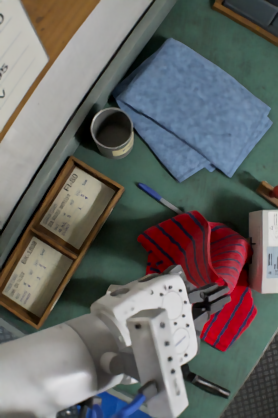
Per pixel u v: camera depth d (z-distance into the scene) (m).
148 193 0.757
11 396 0.277
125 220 0.760
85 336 0.337
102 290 0.750
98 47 0.627
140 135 0.765
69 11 0.422
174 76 0.748
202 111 0.743
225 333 0.733
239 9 0.765
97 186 0.758
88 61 0.625
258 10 0.730
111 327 0.364
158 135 0.758
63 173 0.733
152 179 0.766
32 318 0.734
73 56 0.557
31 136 0.590
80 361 0.320
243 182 0.765
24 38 0.368
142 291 0.390
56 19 0.407
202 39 0.788
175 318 0.405
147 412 0.711
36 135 0.607
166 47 0.746
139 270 0.753
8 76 0.386
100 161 0.769
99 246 0.757
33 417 0.292
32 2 0.341
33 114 0.550
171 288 0.408
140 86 0.743
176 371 0.302
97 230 0.724
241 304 0.727
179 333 0.406
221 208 0.762
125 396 0.713
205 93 0.745
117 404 1.462
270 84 0.781
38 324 0.711
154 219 0.760
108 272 0.753
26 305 0.742
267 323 0.745
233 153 0.749
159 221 0.760
